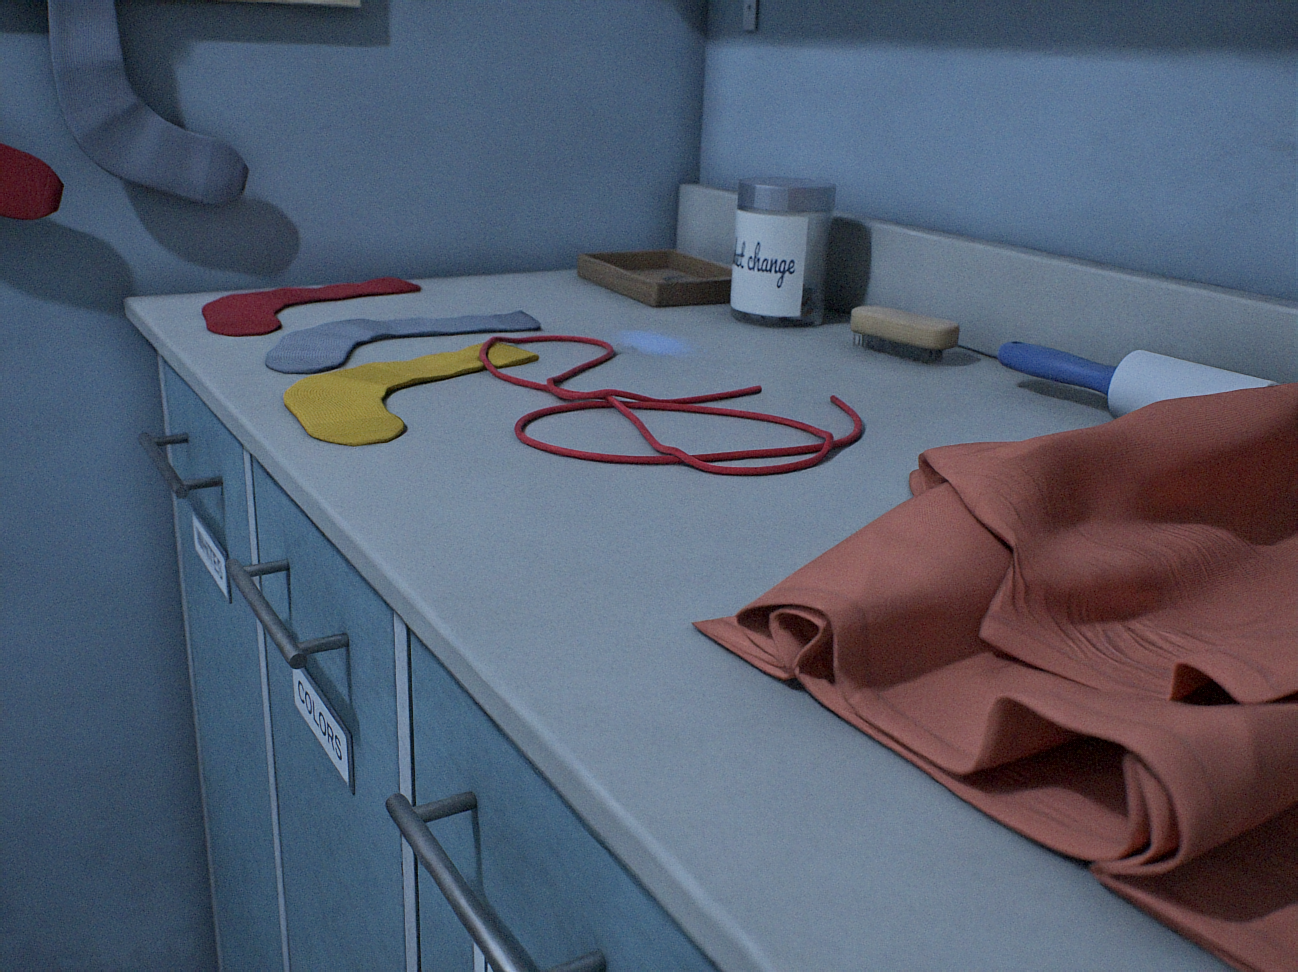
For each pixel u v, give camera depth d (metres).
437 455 0.743
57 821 1.274
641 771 0.427
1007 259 1.011
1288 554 0.605
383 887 0.763
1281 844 0.391
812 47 1.228
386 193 1.247
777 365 0.989
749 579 0.586
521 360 0.958
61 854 1.287
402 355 0.974
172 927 1.380
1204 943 0.348
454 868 0.541
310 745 0.875
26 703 1.220
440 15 1.220
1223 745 0.355
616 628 0.531
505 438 0.780
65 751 1.255
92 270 1.129
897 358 1.027
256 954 1.195
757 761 0.436
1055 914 0.364
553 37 1.287
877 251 1.143
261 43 1.143
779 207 1.084
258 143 1.169
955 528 0.528
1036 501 0.537
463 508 0.661
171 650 1.280
